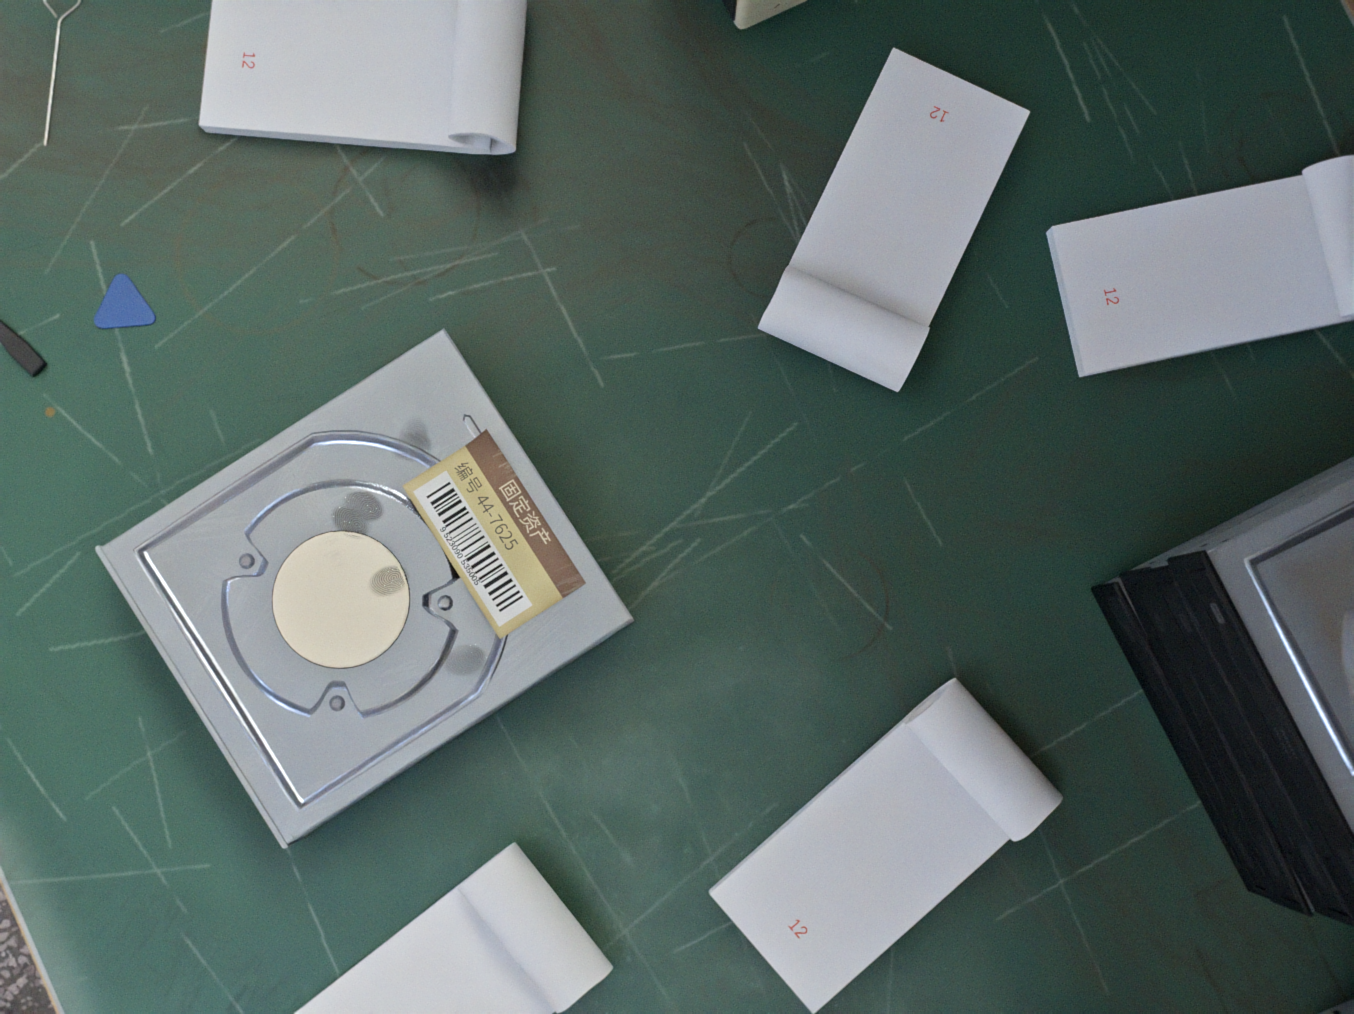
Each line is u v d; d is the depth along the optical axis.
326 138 0.783
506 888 0.732
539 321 0.784
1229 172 0.790
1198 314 0.773
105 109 0.791
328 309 0.784
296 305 0.784
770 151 0.790
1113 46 0.794
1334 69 0.794
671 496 0.778
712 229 0.787
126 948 0.762
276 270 0.785
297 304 0.784
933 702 0.741
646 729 0.770
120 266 0.785
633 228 0.787
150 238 0.786
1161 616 0.689
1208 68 0.794
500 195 0.788
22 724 0.769
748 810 0.767
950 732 0.737
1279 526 0.610
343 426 0.739
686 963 0.762
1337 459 0.780
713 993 0.761
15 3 0.795
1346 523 0.612
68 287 0.785
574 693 0.771
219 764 0.768
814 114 0.792
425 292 0.785
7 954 1.548
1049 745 0.770
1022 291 0.785
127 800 0.767
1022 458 0.780
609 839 0.766
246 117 0.779
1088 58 0.794
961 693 0.745
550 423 0.780
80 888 0.764
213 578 0.736
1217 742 0.697
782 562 0.776
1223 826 0.751
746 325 0.784
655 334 0.784
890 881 0.753
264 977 0.761
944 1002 0.761
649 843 0.766
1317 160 0.791
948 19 0.795
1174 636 0.685
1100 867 0.766
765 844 0.754
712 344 0.783
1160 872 0.765
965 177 0.777
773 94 0.792
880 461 0.779
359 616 0.732
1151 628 0.719
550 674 0.756
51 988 0.762
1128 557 0.776
